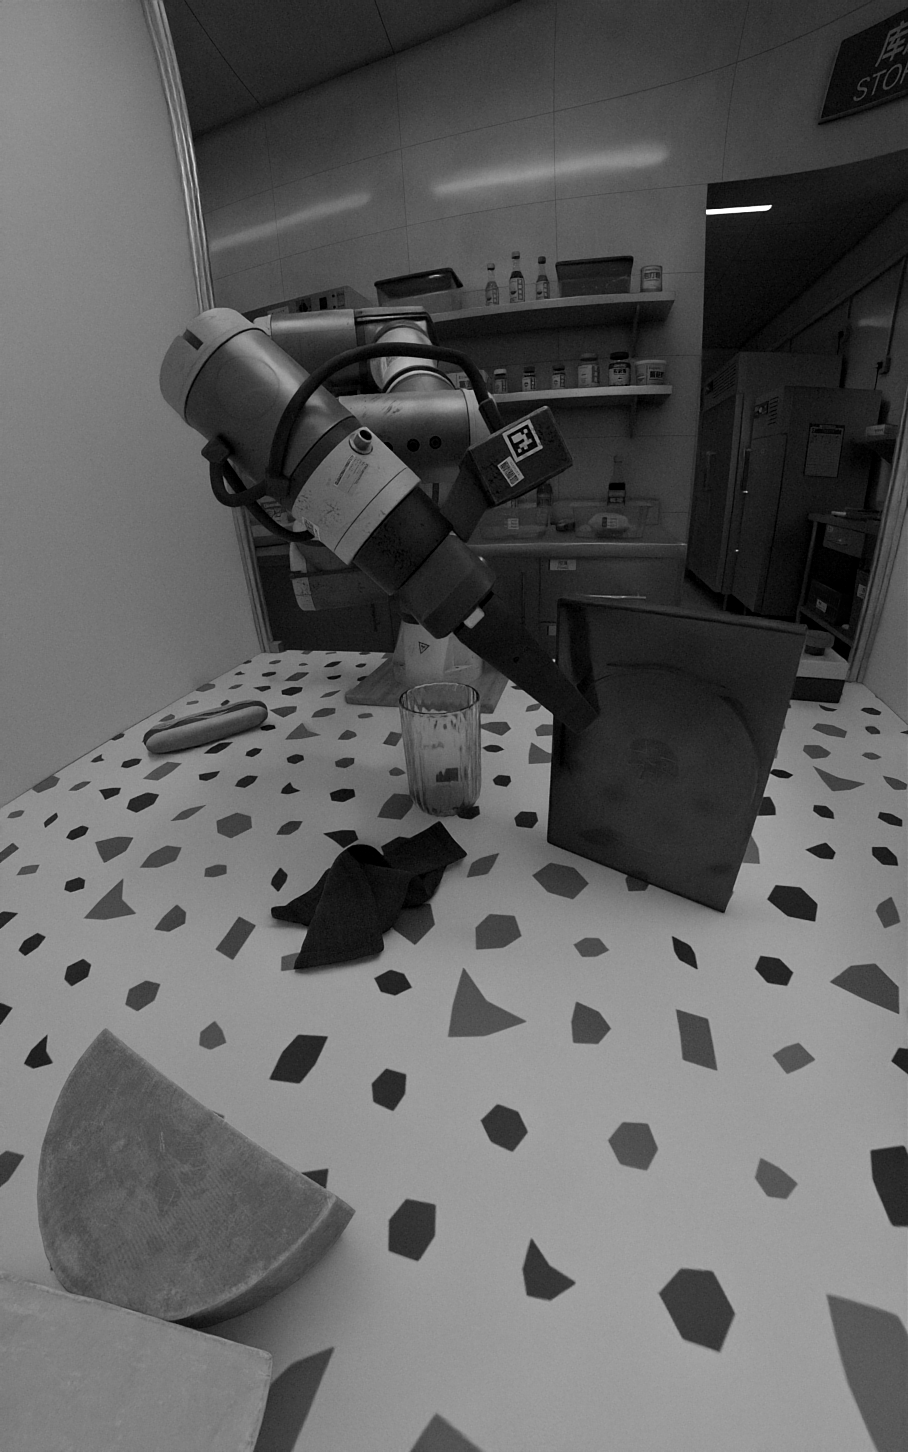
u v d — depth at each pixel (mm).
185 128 516
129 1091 168
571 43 1256
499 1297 143
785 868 328
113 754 556
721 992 250
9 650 458
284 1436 116
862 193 1346
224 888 350
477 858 367
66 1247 122
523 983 269
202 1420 91
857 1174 161
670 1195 168
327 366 210
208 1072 227
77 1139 151
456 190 1543
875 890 297
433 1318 138
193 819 431
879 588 552
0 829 425
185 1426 91
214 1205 133
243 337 209
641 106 1285
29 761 490
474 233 1608
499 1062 229
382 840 392
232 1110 210
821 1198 156
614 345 1685
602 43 1239
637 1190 171
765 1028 227
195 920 323
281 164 1613
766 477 2931
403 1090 219
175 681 694
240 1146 151
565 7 1226
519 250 1603
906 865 313
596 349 1709
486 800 433
